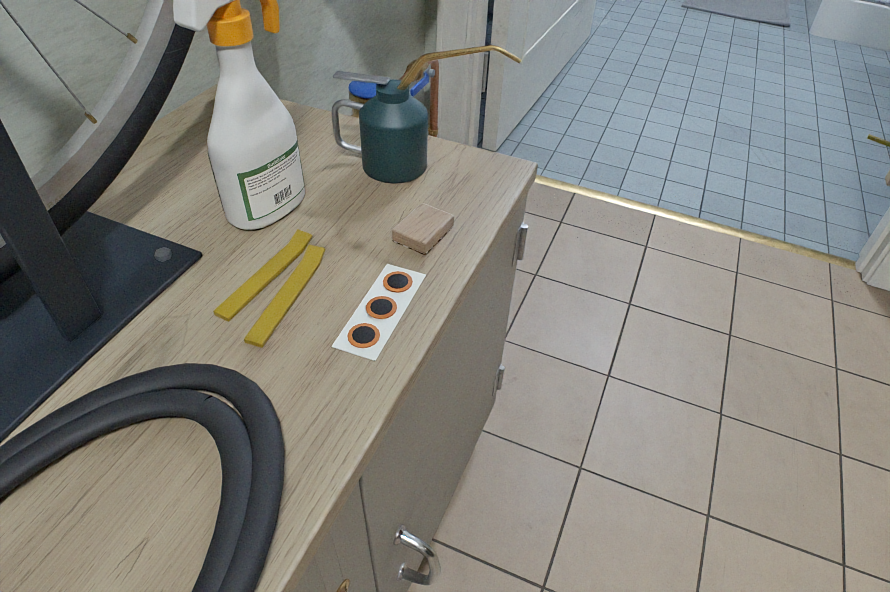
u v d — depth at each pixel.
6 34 0.505
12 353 0.420
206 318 0.459
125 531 0.337
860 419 1.002
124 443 0.378
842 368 1.084
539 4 1.498
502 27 1.346
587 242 1.326
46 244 0.384
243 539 0.320
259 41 0.823
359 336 0.447
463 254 0.522
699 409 1.011
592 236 1.342
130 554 0.328
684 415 1.002
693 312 1.179
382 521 0.499
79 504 0.347
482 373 0.740
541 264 1.269
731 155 1.620
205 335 0.446
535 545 0.837
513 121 1.632
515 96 1.571
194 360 0.429
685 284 1.237
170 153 0.627
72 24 0.560
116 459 0.370
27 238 0.370
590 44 2.150
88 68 0.592
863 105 1.889
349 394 0.412
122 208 0.556
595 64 2.022
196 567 0.324
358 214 0.559
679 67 2.034
